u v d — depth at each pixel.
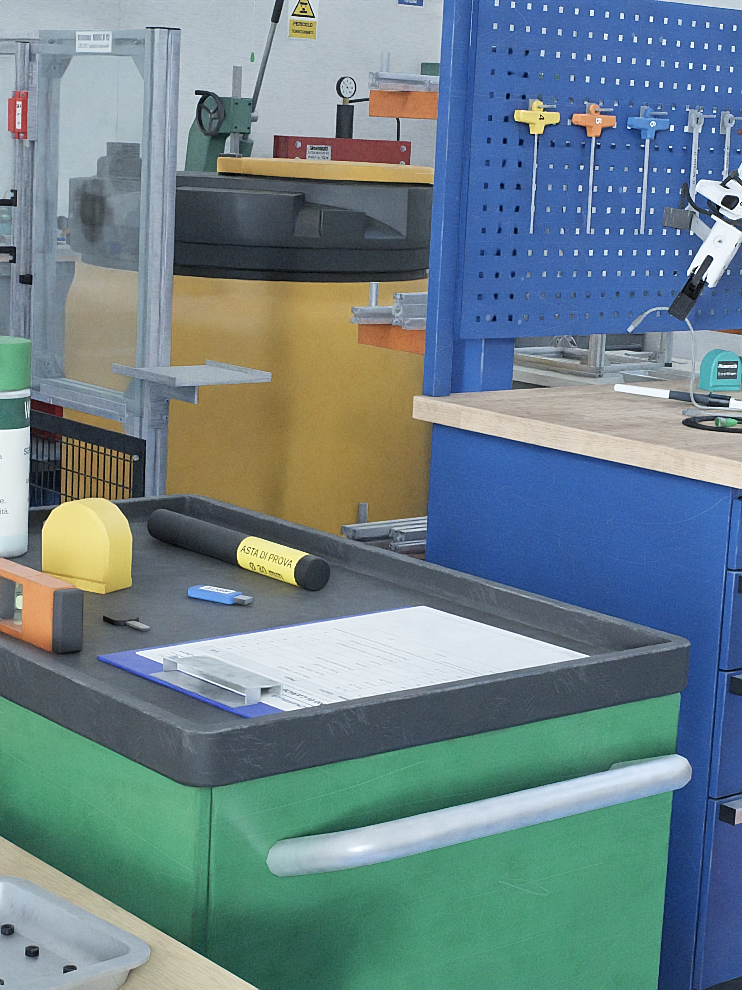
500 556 3.405
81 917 1.199
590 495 3.232
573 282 3.642
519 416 3.307
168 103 3.562
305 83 8.211
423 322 3.761
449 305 3.480
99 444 3.754
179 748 1.297
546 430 3.255
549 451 3.296
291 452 4.884
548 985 1.547
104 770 1.385
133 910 1.369
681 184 3.779
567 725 1.511
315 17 8.182
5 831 1.499
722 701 3.055
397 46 8.481
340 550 1.901
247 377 3.543
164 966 1.196
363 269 4.891
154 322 3.607
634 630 1.617
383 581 1.838
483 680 1.440
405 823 1.311
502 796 1.371
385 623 1.666
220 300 4.823
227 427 4.855
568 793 1.399
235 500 4.886
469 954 1.485
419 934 1.449
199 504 2.074
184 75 7.838
